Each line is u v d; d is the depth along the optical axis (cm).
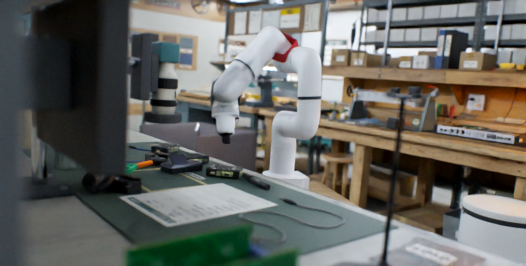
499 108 324.2
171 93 109.7
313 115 128.0
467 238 195.5
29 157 129.7
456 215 285.0
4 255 21.2
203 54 767.2
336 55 409.6
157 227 79.2
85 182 97.5
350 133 307.6
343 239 79.9
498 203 194.9
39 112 77.0
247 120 851.9
